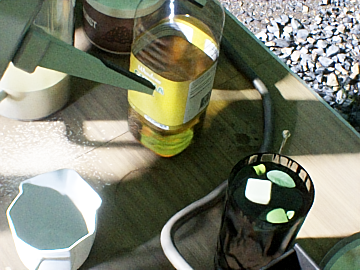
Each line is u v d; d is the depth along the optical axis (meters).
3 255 0.812
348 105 1.993
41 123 0.921
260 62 1.014
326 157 0.929
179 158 0.908
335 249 0.845
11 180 0.869
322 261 0.831
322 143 0.942
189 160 0.908
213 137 0.932
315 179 0.908
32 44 0.398
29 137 0.907
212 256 0.833
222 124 0.945
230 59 1.005
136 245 0.833
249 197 0.711
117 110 0.943
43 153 0.895
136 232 0.843
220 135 0.935
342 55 2.087
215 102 0.965
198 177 0.894
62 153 0.897
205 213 0.866
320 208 0.884
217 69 1.000
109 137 0.917
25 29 0.398
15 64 0.400
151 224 0.851
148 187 0.880
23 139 0.904
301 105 0.976
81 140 0.911
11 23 0.382
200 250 0.837
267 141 0.919
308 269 0.671
